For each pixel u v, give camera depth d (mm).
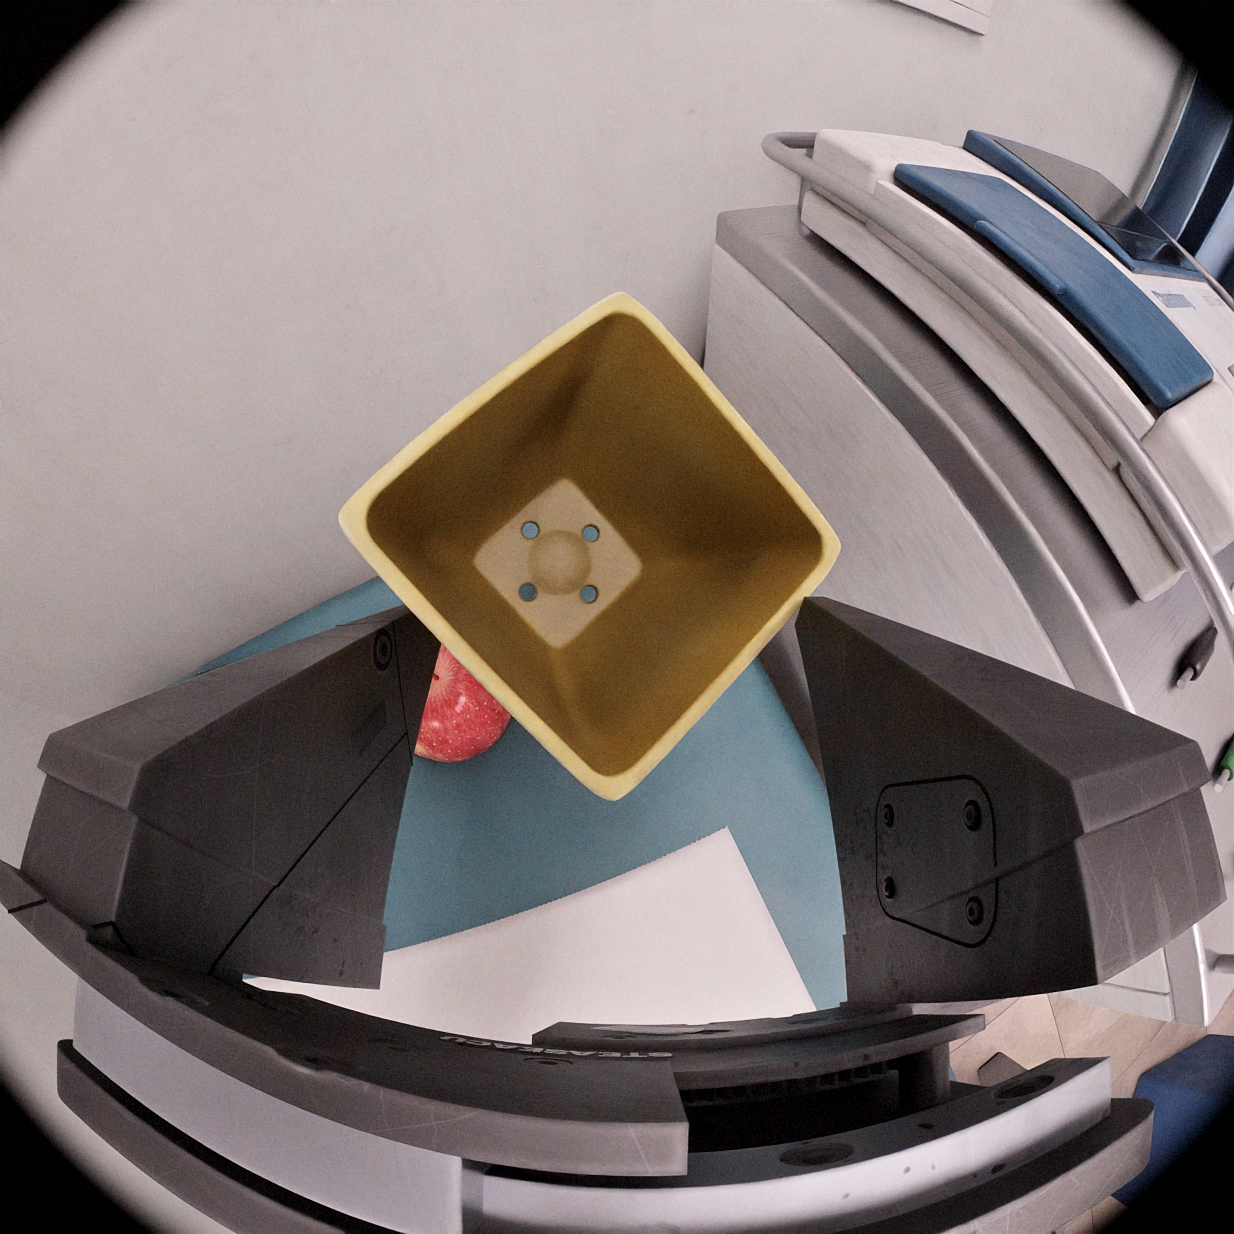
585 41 145
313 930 62
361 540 99
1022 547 144
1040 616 145
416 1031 51
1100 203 140
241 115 109
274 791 59
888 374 174
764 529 146
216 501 288
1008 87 180
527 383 116
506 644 163
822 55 169
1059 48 129
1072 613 130
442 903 279
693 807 299
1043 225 126
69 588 251
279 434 276
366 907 78
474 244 233
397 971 259
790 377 239
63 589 247
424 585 119
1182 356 97
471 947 267
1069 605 130
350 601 363
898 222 134
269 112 116
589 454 183
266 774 58
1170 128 167
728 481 142
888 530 218
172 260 148
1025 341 113
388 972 259
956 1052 675
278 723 62
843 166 158
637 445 163
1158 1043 510
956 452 158
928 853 57
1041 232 122
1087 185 148
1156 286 120
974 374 167
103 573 266
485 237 232
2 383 117
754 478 132
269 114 117
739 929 267
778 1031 56
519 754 316
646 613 184
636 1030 65
